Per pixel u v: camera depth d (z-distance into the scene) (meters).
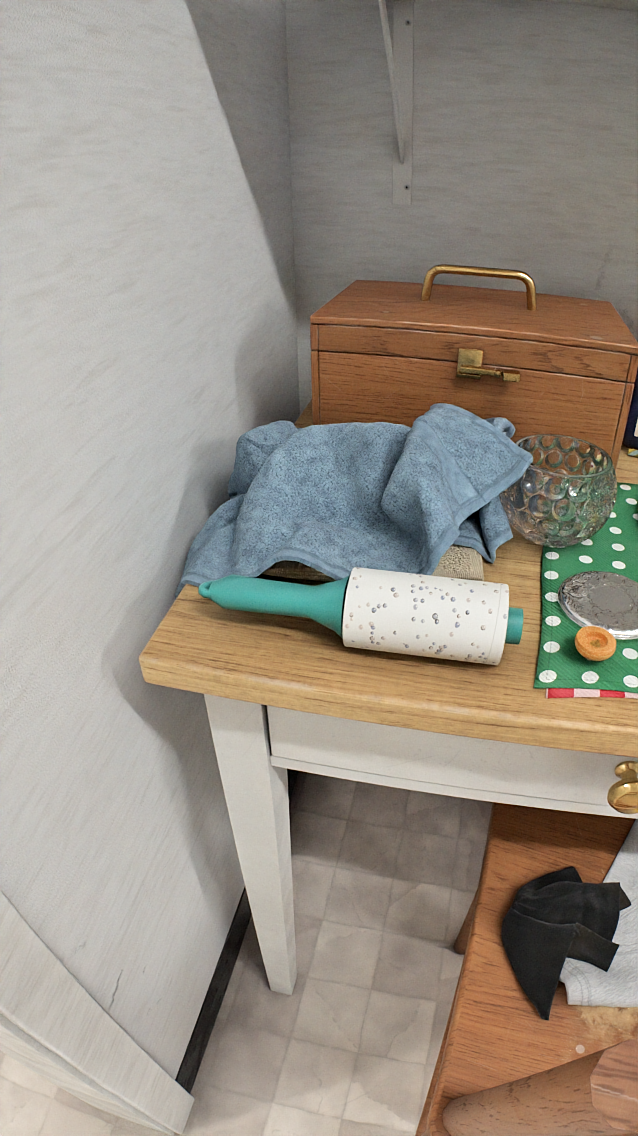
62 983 0.399
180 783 0.632
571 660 0.405
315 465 0.504
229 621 0.452
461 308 0.595
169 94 0.414
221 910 0.819
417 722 0.393
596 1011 0.457
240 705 0.472
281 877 0.634
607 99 0.584
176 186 0.457
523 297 0.649
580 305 0.628
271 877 0.629
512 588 0.474
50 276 0.334
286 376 0.828
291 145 0.703
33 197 0.304
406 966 0.899
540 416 0.563
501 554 0.511
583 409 0.546
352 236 0.754
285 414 0.846
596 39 0.547
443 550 0.427
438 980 0.877
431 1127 0.394
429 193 0.701
